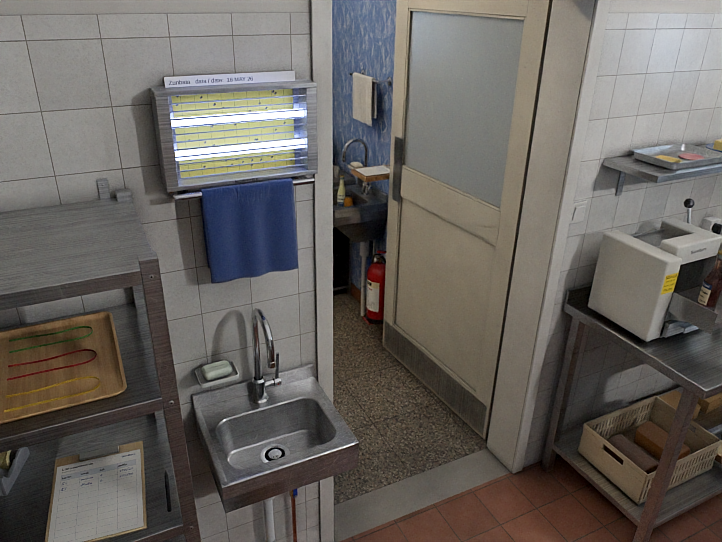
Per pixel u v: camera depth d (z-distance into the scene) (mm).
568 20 1962
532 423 2658
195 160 1485
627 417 2691
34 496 1449
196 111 1439
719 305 2089
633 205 2348
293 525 2167
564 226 2201
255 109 1502
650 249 2057
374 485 2664
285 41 1475
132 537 1349
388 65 3217
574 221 2220
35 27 1230
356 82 3394
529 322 2433
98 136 1372
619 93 2062
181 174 1483
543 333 2408
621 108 2097
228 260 1549
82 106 1331
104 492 1460
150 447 1612
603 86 2015
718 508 2570
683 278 2154
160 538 1371
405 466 2773
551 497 2616
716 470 2535
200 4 1356
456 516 2515
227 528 2076
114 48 1312
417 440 2934
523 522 2491
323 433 1811
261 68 1476
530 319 2424
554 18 2015
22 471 1522
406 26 2779
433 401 3211
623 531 2455
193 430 1837
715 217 2611
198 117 1385
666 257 1998
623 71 2028
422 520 2493
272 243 1593
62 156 1355
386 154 3424
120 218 1317
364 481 2685
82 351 1358
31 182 1348
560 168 2119
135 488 1474
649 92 2127
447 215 2811
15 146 1303
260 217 1542
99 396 1194
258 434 1819
